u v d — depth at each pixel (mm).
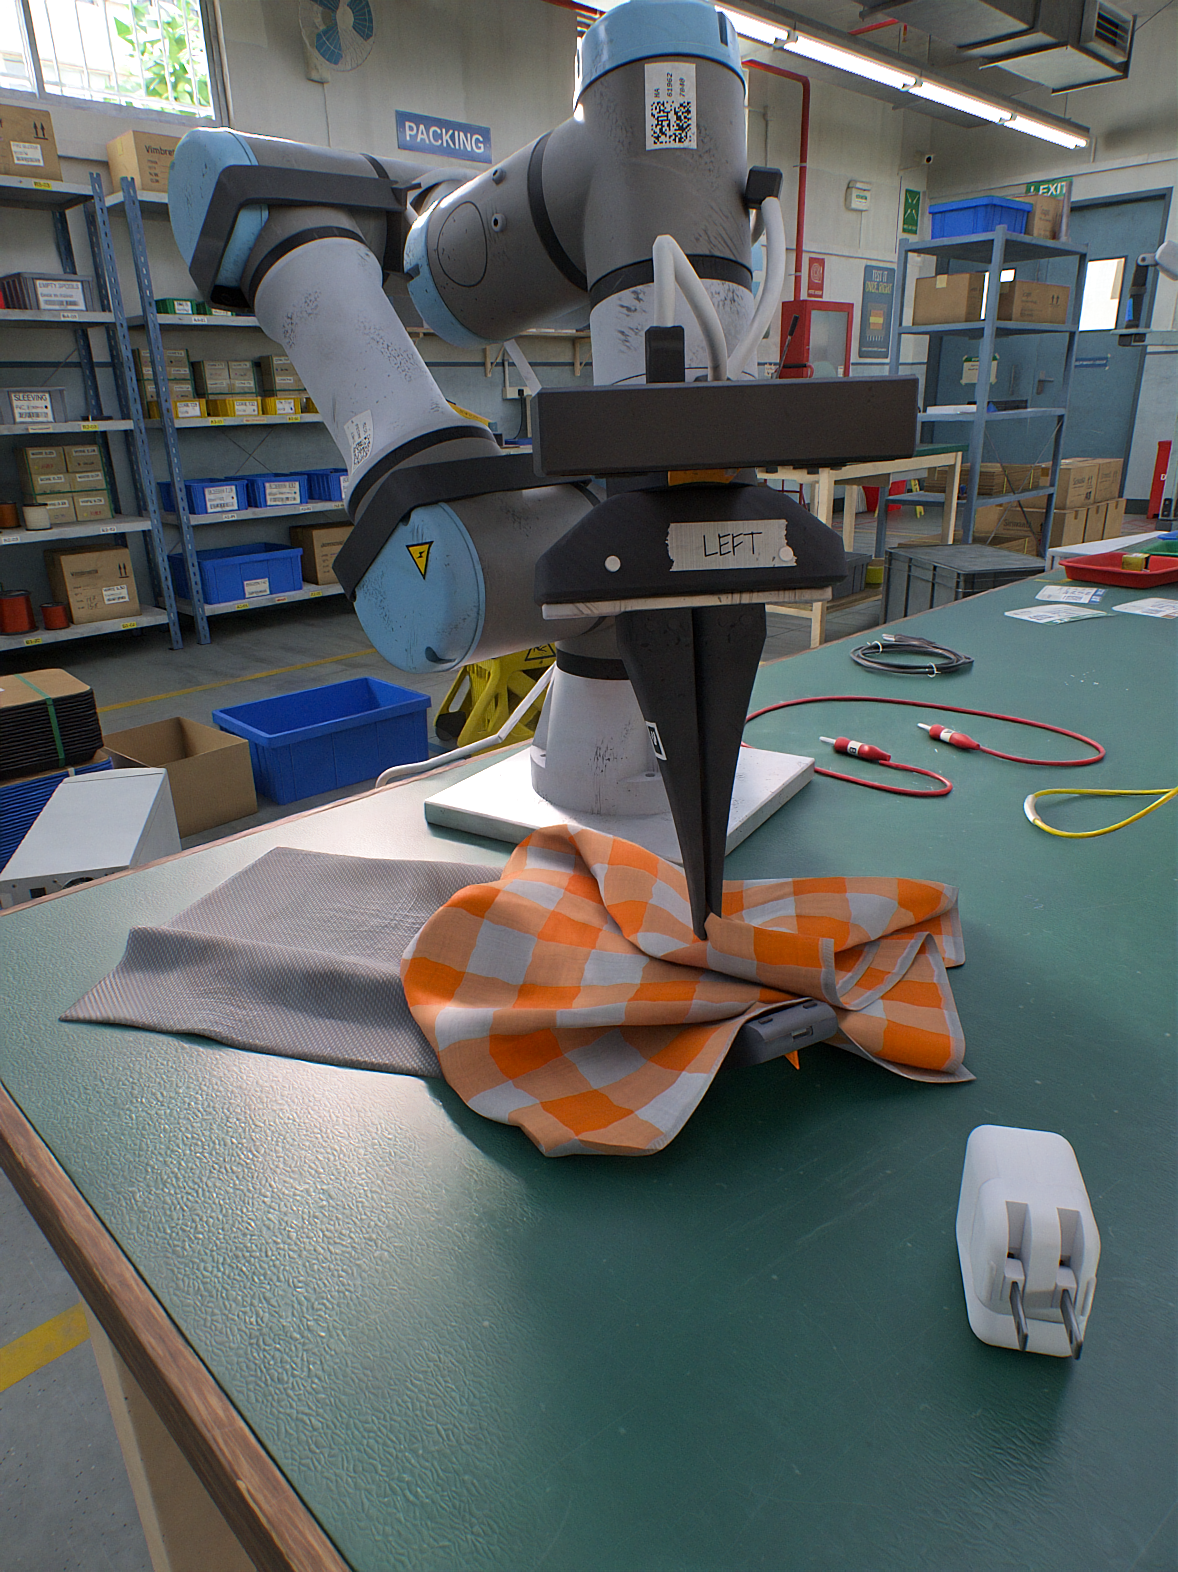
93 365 4344
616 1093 381
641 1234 329
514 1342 293
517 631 520
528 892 481
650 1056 400
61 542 4474
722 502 376
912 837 613
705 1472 256
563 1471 258
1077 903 530
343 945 507
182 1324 302
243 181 514
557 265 403
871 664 969
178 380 4532
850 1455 259
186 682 3945
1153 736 775
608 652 600
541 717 661
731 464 324
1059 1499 248
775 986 401
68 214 4192
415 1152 368
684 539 375
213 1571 646
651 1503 250
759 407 320
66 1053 431
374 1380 283
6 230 4055
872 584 4409
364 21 4615
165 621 4416
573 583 372
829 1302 303
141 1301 310
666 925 465
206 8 4424
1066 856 583
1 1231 1328
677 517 374
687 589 379
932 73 5869
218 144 518
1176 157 7201
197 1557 634
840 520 8204
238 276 551
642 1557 238
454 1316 302
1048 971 470
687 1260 319
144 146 3980
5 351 4152
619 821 607
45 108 4049
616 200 361
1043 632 1106
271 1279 317
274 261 532
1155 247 7594
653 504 373
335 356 527
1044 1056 411
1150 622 1137
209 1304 308
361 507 519
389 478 482
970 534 4656
